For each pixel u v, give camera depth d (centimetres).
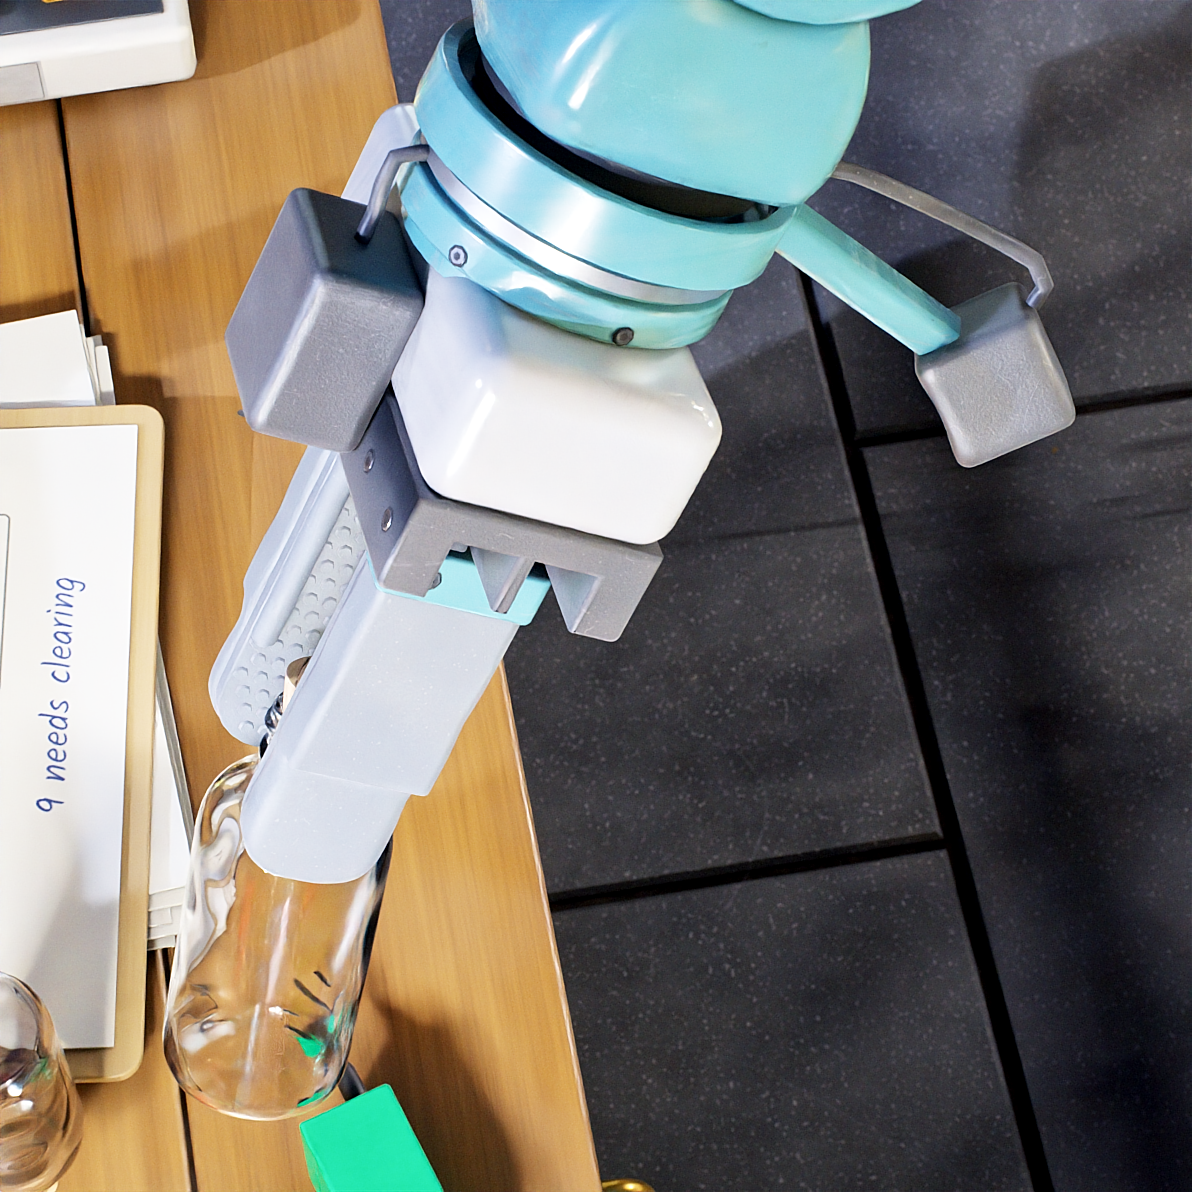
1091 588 219.9
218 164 117.7
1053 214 234.9
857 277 64.4
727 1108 202.2
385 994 102.1
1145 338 229.6
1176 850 210.4
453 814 105.0
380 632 65.1
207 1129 100.0
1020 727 214.9
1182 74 240.8
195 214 116.7
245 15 121.0
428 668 65.9
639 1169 200.4
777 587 220.1
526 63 59.7
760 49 59.3
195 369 113.5
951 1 244.4
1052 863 210.1
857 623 218.7
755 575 220.6
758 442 225.7
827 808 212.1
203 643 108.2
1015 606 219.3
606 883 209.7
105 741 104.7
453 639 65.6
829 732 214.8
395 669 65.7
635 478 61.9
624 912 208.7
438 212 61.9
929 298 65.7
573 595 64.0
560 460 61.3
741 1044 204.2
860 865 210.2
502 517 62.0
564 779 213.3
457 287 62.0
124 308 114.7
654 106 59.4
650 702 216.0
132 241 116.1
